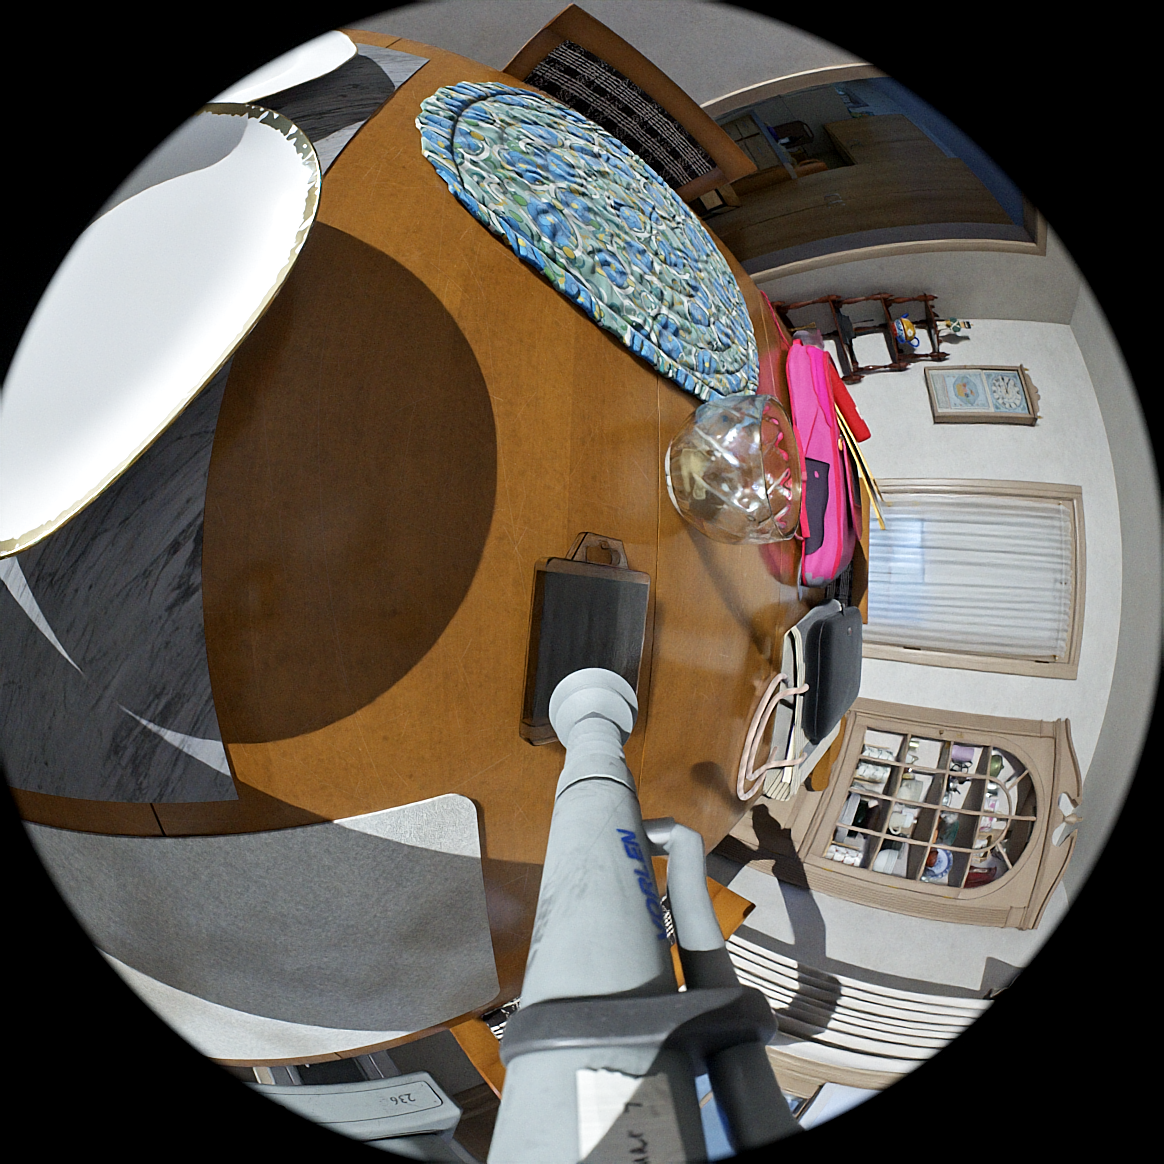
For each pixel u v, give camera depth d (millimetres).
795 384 582
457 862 202
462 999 195
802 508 622
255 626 133
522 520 229
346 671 163
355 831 159
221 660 121
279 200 79
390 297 157
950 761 966
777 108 860
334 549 157
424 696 192
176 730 101
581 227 237
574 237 233
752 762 543
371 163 119
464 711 209
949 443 1149
